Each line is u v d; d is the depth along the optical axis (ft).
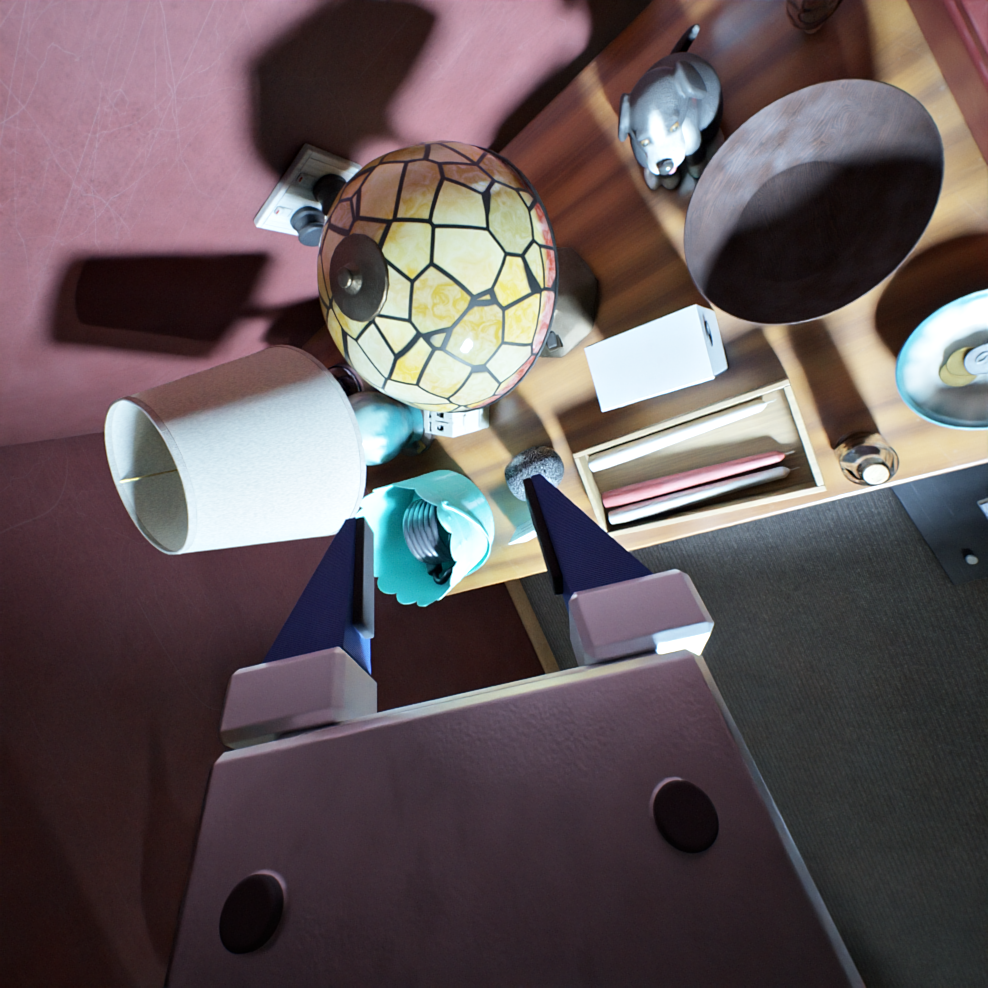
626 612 0.242
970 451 1.317
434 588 2.304
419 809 0.167
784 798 4.467
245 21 1.066
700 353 1.253
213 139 1.309
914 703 3.676
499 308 1.021
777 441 1.546
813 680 4.033
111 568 2.644
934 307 1.276
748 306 1.422
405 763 0.178
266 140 1.385
